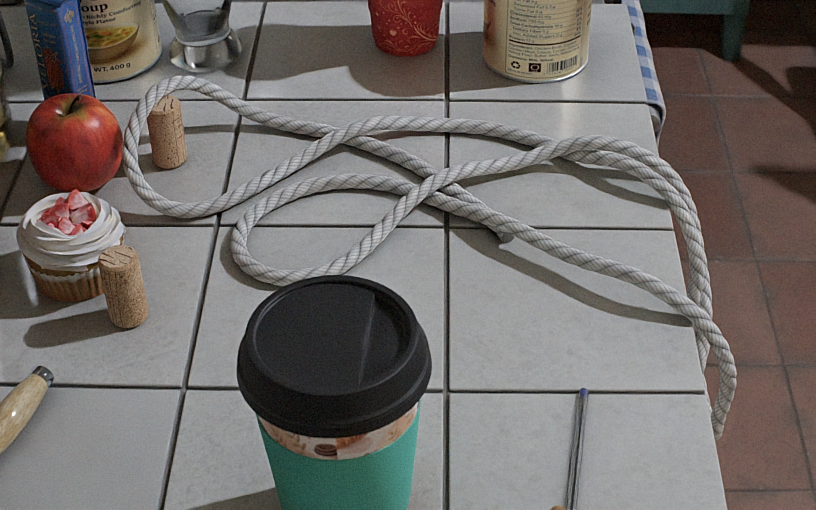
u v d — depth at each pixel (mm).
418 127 935
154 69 1011
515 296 813
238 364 601
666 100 2569
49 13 875
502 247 848
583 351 777
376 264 837
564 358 773
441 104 970
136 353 778
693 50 2708
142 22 983
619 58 1016
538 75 985
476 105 969
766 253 2223
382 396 577
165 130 890
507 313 802
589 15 979
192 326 796
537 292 816
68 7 882
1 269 836
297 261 839
